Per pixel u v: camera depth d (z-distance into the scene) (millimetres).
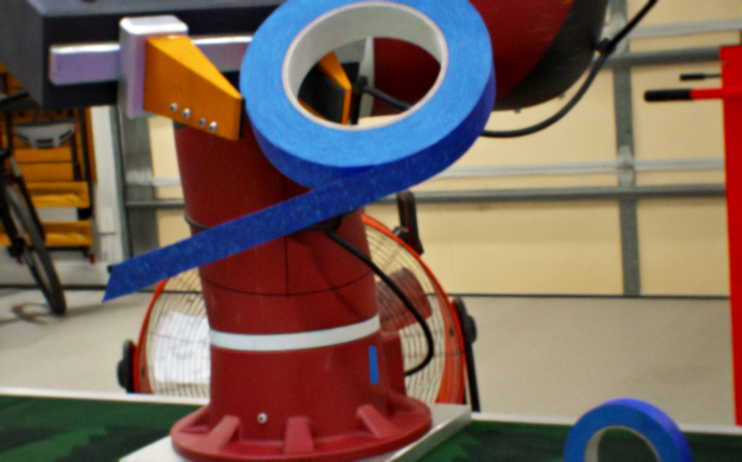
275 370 1023
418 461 1044
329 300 1025
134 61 453
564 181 5666
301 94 469
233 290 1026
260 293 1017
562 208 5686
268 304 1017
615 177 5568
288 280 1014
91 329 5785
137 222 6646
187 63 441
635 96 5487
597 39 975
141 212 6628
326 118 456
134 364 2761
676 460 835
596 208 5621
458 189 5883
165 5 470
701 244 5448
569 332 5002
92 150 6763
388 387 1085
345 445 1010
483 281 5888
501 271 5845
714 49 5311
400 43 925
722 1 5286
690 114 5399
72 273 6930
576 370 4391
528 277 5794
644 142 5495
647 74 5453
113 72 464
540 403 4004
